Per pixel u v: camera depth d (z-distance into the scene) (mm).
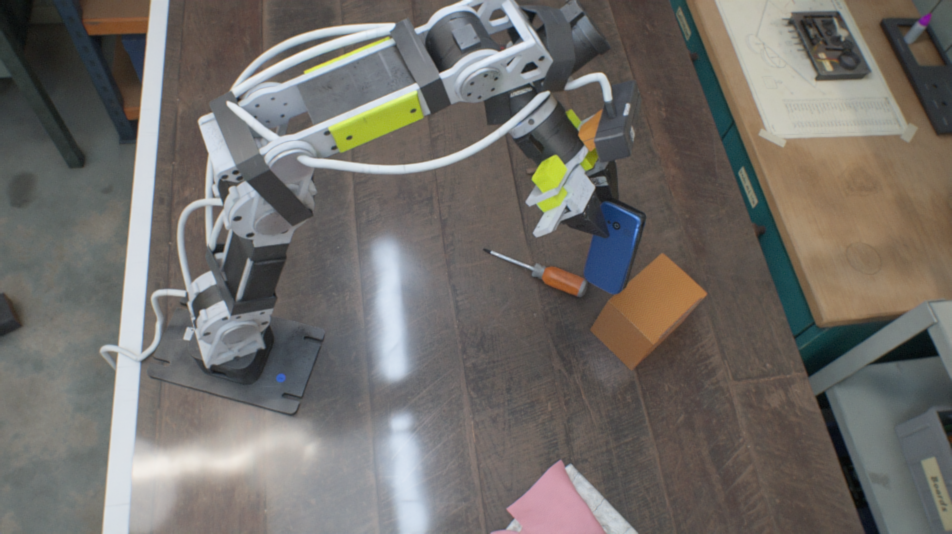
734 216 1216
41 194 2067
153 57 1248
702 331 1106
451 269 1111
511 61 711
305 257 1094
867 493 1213
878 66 1458
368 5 1357
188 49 1261
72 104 2225
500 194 1186
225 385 978
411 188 1173
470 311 1081
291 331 1025
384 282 1088
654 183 1230
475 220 1157
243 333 871
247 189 672
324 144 648
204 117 645
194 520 904
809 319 1254
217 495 921
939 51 1482
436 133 1231
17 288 1927
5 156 2113
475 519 941
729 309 1130
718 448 1021
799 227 1245
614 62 1355
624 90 754
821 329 1230
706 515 975
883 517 1180
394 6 1363
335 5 1348
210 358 898
